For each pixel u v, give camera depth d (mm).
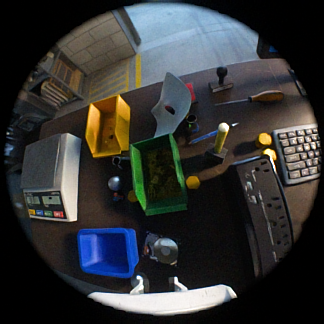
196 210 338
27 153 467
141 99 472
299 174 269
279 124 323
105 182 435
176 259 316
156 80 1630
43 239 465
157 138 338
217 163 349
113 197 400
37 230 486
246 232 190
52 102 1933
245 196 198
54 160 402
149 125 436
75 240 419
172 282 196
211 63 1464
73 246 416
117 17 1364
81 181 466
